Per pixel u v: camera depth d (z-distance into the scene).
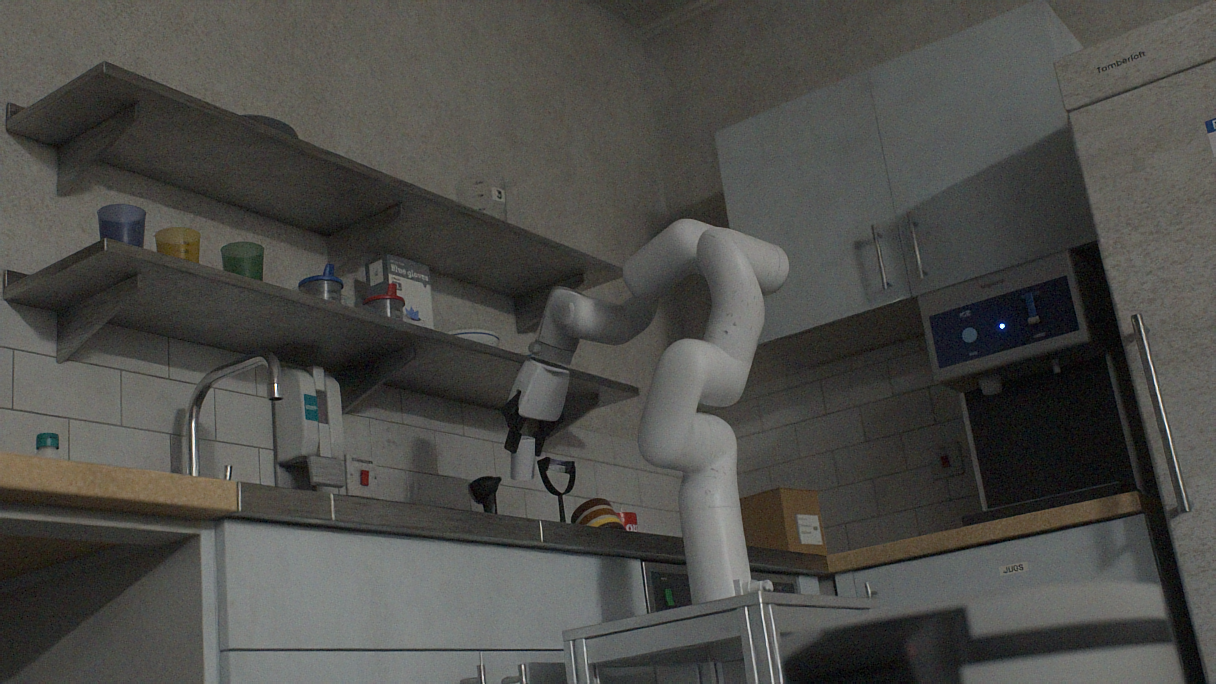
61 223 2.312
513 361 2.822
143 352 2.376
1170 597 2.605
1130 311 2.643
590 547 2.237
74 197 2.349
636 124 4.144
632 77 4.207
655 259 2.249
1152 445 2.574
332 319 2.446
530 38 3.763
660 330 3.920
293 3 2.970
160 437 2.356
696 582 2.045
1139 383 2.608
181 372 2.433
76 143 2.309
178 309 2.306
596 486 3.426
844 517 3.620
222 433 2.472
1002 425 3.094
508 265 3.128
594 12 4.117
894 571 2.886
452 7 3.484
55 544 1.701
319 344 2.568
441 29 3.415
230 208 2.647
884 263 3.331
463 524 1.986
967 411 3.148
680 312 4.049
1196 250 2.593
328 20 3.054
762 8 4.084
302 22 2.978
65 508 1.510
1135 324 2.574
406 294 2.817
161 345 2.412
